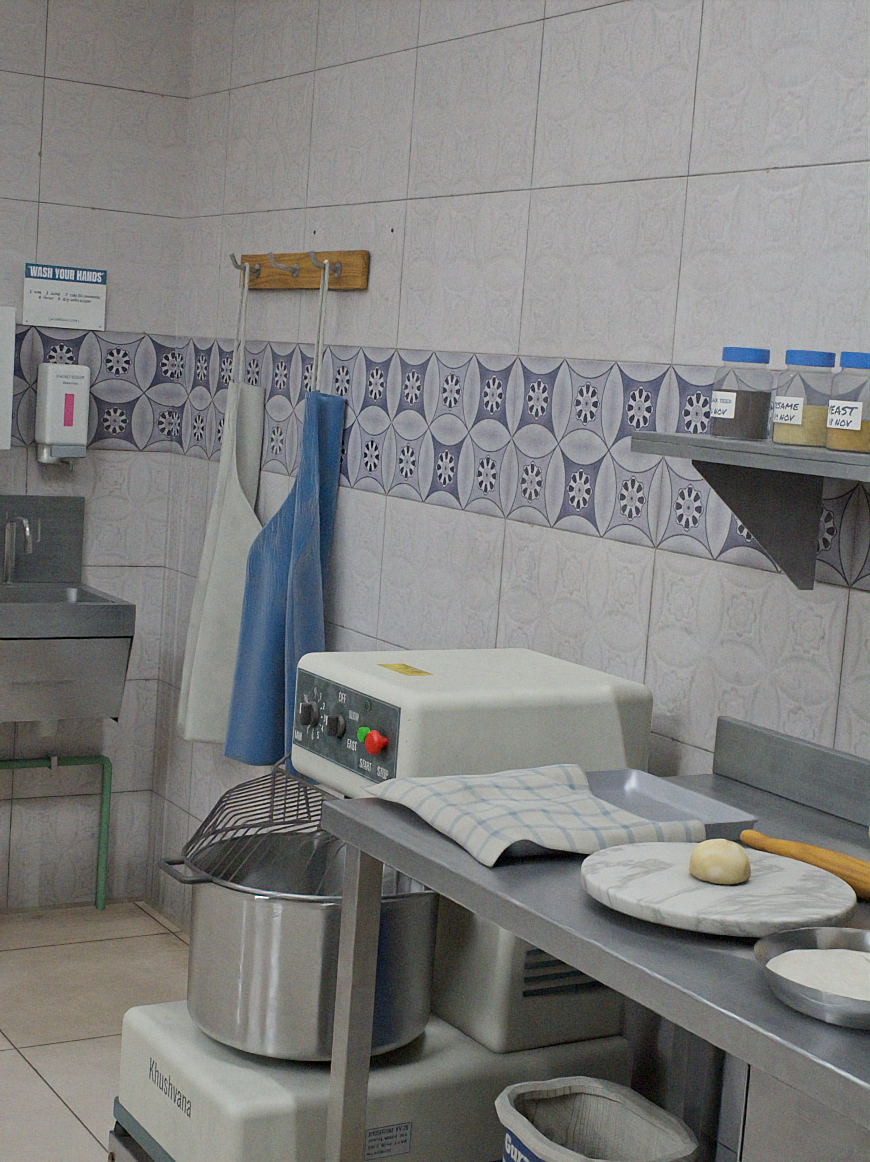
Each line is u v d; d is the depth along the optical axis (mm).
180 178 4607
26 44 4359
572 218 3158
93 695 4304
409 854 2232
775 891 2015
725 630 2808
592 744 2770
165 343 4648
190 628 4280
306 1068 2664
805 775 2603
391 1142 2649
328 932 2590
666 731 2934
